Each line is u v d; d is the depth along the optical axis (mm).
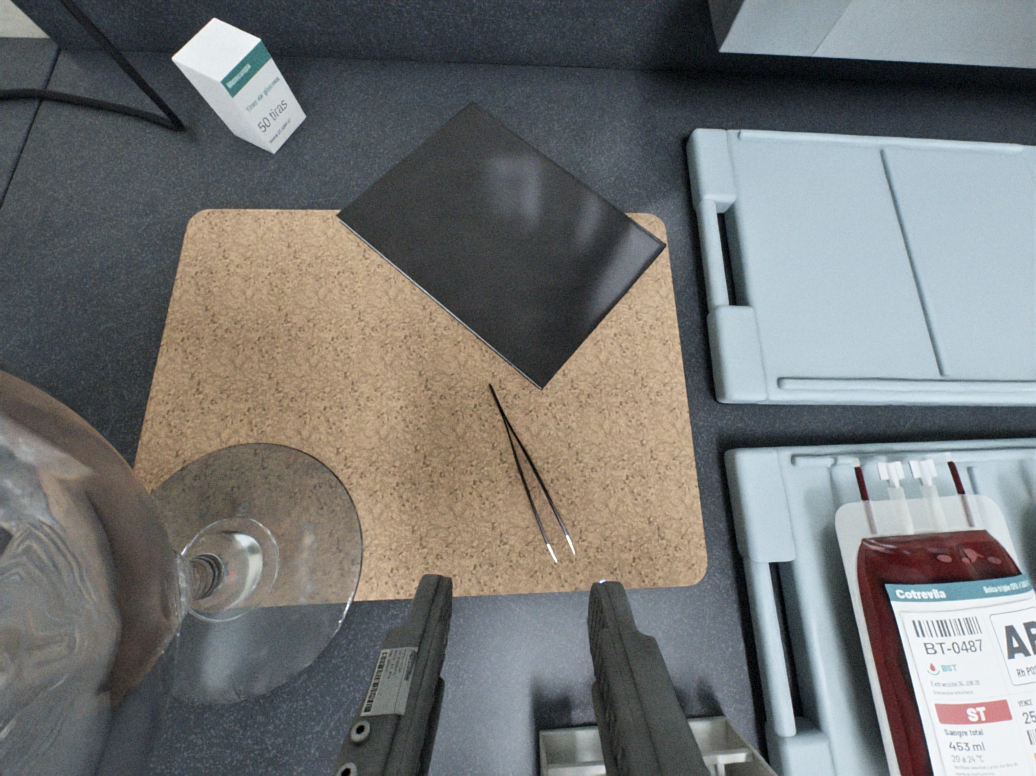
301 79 355
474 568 257
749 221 313
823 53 277
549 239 309
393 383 285
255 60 285
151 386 275
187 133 335
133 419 274
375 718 86
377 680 94
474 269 299
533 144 350
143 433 267
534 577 257
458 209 312
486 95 362
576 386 291
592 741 237
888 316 298
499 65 371
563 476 275
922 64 378
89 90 341
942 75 389
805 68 381
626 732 88
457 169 321
